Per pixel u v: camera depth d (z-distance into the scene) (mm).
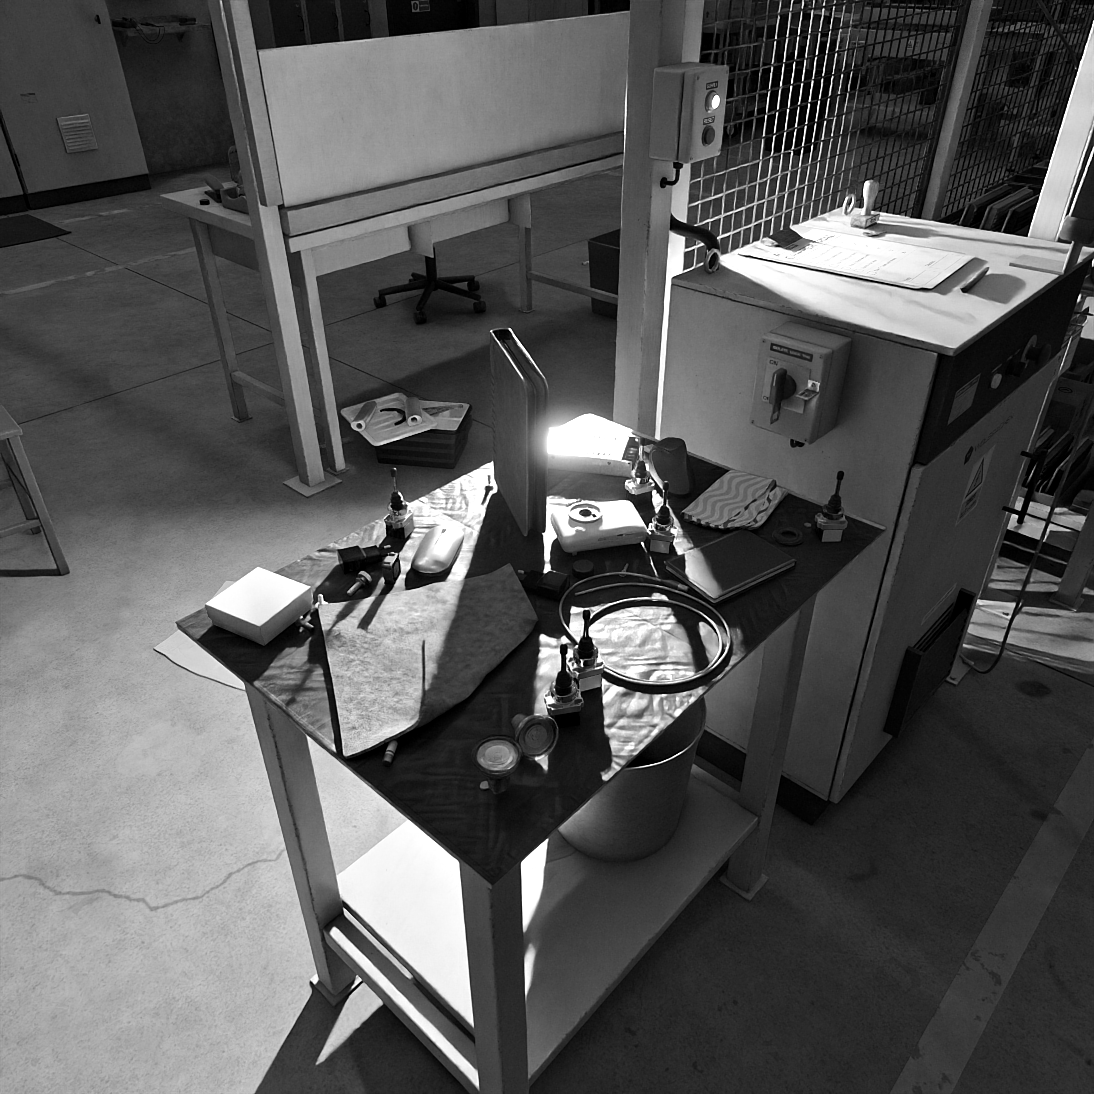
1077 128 1617
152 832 1886
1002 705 2175
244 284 4727
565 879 1524
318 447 2973
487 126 2995
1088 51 1564
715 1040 1532
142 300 4525
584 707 1016
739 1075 1487
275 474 3102
